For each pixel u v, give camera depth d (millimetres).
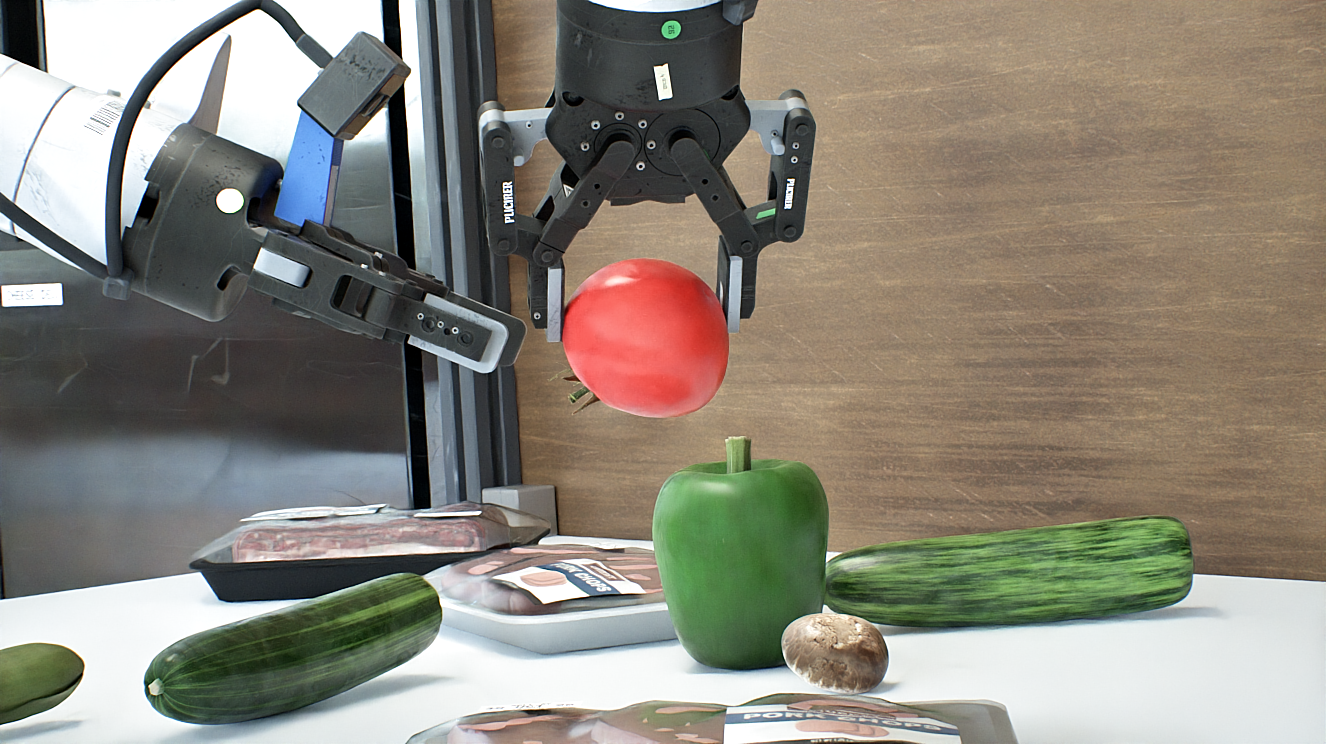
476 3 2271
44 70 2999
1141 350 1849
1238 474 1802
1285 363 1771
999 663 1531
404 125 2615
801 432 2071
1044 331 1905
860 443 2031
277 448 2759
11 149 1344
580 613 1641
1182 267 1821
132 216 1339
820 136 2037
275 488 2766
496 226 1317
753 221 1341
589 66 1269
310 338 2709
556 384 2258
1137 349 1851
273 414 2760
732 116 1307
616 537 2221
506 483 2288
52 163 1342
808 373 2062
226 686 1445
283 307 1353
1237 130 1784
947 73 1949
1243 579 1794
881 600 1646
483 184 1320
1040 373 1910
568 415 2251
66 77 2973
